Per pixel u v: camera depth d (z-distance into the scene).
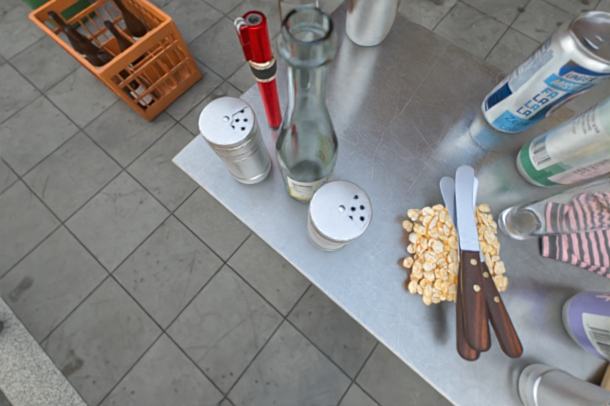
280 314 0.815
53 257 0.864
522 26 1.204
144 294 0.831
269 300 0.828
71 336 0.792
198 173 0.295
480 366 0.238
